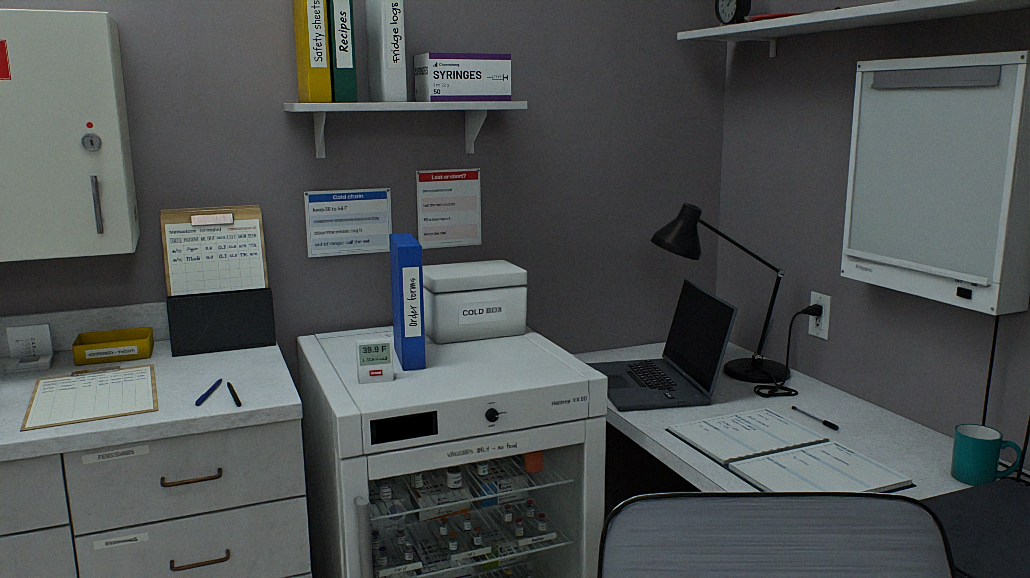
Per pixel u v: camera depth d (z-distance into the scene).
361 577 1.527
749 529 0.960
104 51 1.540
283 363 1.745
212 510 1.515
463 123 2.108
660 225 2.392
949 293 1.629
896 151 1.729
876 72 1.750
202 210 1.903
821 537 0.957
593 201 2.294
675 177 2.379
